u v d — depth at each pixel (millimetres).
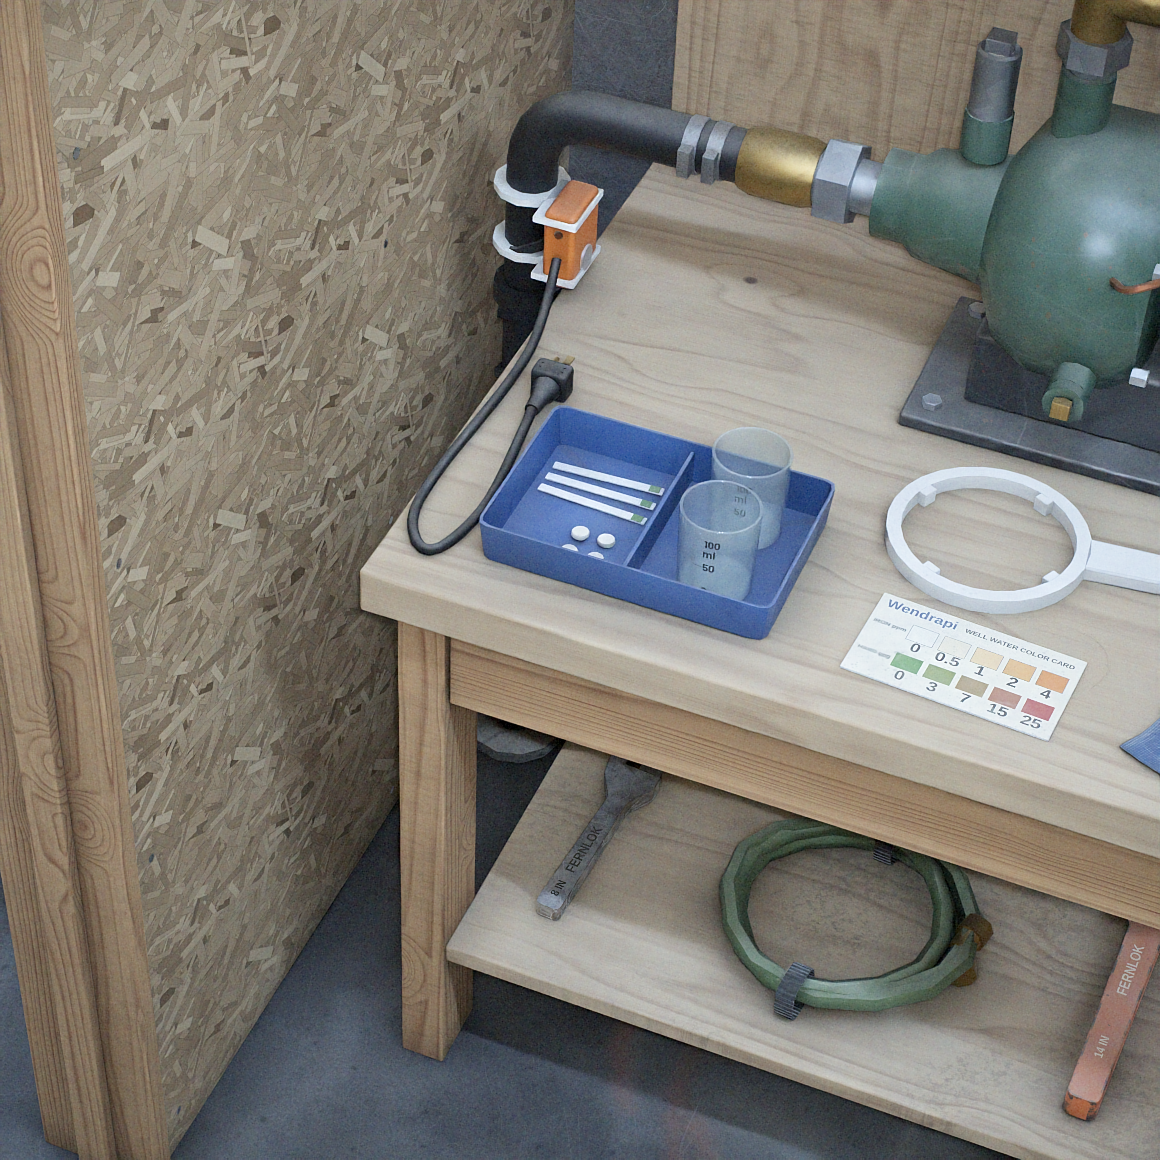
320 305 1901
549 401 1973
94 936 1912
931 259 1935
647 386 2010
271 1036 2218
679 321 2074
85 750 1773
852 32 2134
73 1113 2059
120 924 1889
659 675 1788
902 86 2147
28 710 1750
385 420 2097
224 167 1683
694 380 2017
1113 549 1869
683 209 2191
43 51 1419
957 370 2020
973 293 2117
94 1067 2003
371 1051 2210
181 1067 2079
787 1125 2170
